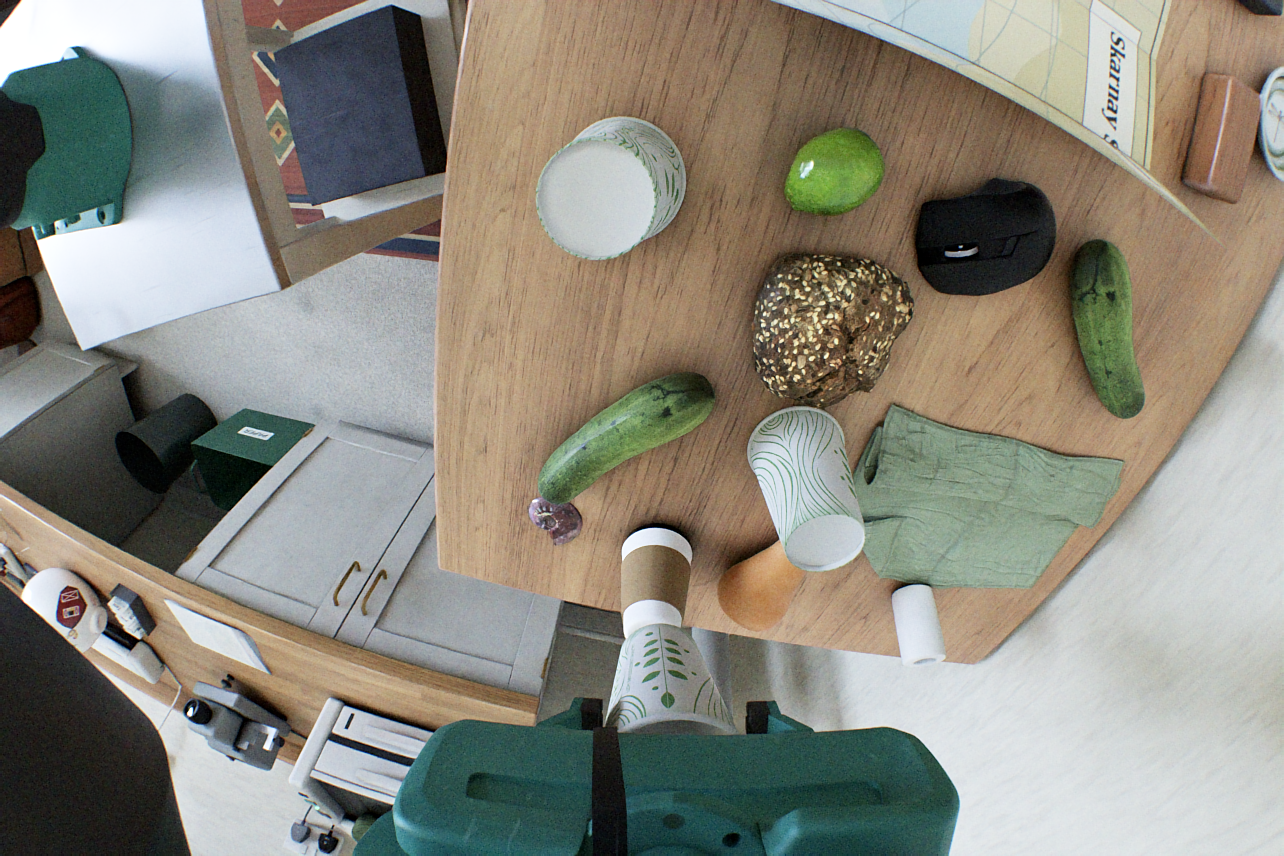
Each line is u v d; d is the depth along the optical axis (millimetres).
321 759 735
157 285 362
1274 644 217
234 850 831
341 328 1235
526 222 312
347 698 847
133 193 311
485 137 282
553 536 457
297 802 998
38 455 969
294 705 928
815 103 258
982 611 498
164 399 1425
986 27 201
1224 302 275
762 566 426
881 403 365
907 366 346
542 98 268
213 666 896
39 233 272
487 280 336
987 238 261
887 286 292
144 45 239
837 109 258
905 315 302
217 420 1455
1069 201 264
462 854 119
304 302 1197
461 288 340
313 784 719
